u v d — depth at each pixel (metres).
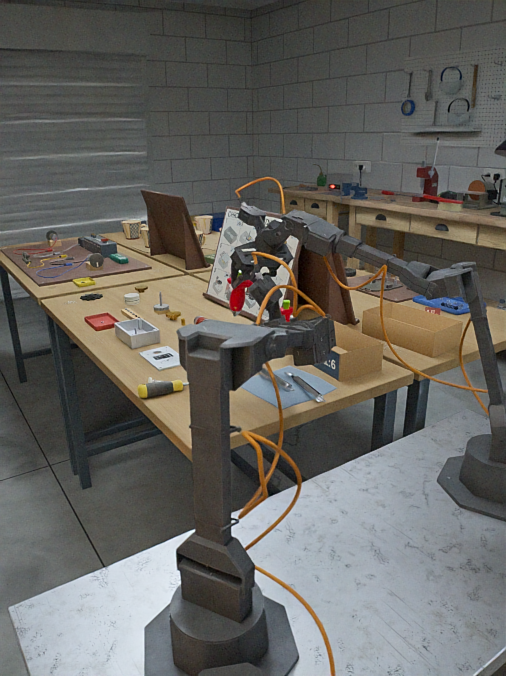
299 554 0.892
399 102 4.072
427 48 3.755
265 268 1.657
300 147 5.156
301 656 0.712
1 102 4.360
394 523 0.959
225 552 0.641
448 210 3.249
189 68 5.168
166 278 2.233
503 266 3.646
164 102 5.138
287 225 1.049
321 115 4.819
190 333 0.590
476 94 3.499
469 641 0.725
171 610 0.688
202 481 0.630
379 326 1.498
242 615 0.670
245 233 1.761
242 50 5.407
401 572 0.849
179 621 0.672
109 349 1.474
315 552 0.896
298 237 1.052
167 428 1.084
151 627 0.749
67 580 1.740
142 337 1.482
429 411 2.773
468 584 0.821
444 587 0.817
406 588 0.818
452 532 0.932
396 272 0.984
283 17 4.944
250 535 0.938
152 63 4.963
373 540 0.920
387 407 1.317
